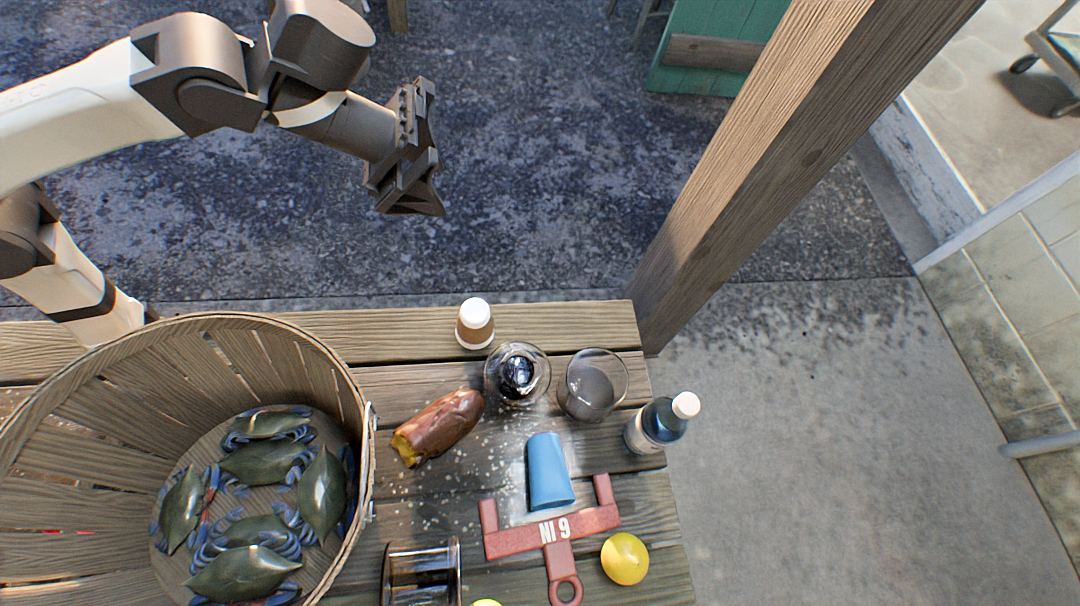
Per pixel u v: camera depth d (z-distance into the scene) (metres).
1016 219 1.498
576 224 1.704
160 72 0.347
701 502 1.294
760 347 1.567
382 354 0.800
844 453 1.427
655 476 0.769
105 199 1.463
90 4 1.882
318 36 0.377
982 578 1.304
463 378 0.801
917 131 1.998
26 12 1.809
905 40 0.568
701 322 1.581
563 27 2.287
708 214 0.893
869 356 1.615
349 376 0.542
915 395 1.566
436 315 0.850
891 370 1.601
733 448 1.383
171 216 1.476
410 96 0.479
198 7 1.969
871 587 1.249
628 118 2.030
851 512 1.341
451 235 1.601
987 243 1.584
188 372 0.607
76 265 0.493
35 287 0.474
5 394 0.683
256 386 0.679
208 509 0.646
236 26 1.947
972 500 1.413
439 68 2.006
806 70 0.630
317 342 0.554
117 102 0.352
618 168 1.873
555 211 1.719
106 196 1.476
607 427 0.797
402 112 0.481
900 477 1.415
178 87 0.361
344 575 0.640
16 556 0.457
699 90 2.142
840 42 0.572
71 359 0.721
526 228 1.662
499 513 0.707
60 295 0.497
